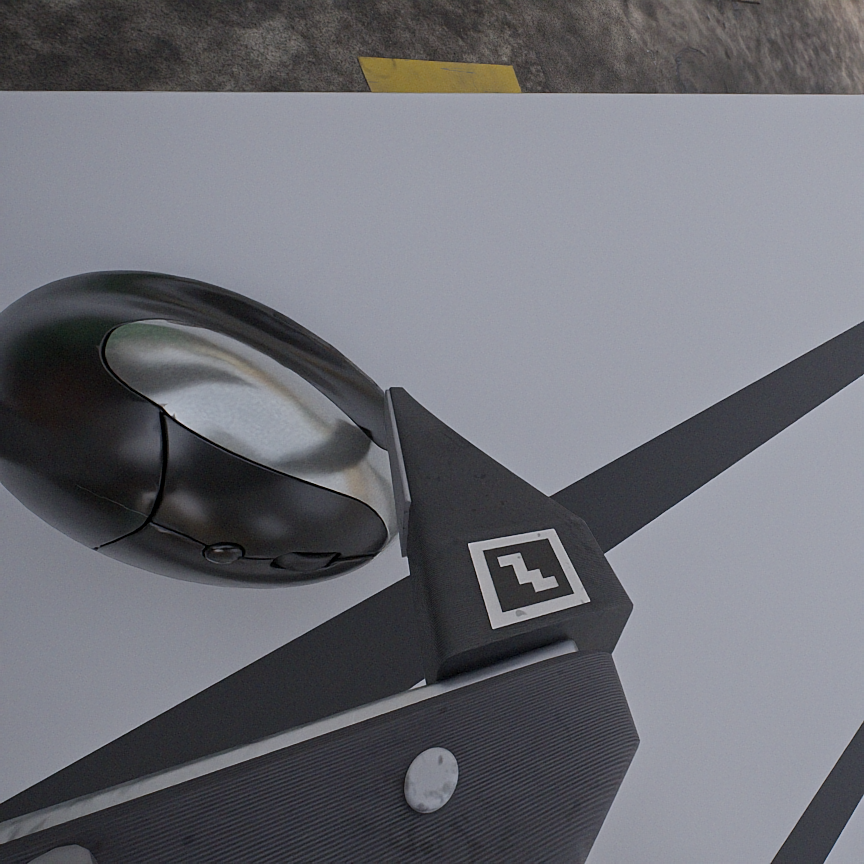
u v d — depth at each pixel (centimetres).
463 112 18.6
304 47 78.7
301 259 15.1
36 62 61.2
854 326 32.8
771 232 28.8
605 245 21.8
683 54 130.0
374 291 16.2
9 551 11.2
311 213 15.4
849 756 27.6
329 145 15.9
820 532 28.3
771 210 29.0
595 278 21.3
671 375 23.2
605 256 21.7
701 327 24.6
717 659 22.9
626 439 21.3
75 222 12.4
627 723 5.9
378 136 16.8
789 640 25.8
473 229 18.4
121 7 66.4
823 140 33.2
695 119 26.1
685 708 21.5
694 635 22.2
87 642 11.7
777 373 27.6
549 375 19.5
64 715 11.4
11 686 11.0
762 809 23.4
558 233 20.5
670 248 24.0
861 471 31.4
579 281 20.8
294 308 14.9
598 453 20.4
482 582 7.4
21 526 11.3
